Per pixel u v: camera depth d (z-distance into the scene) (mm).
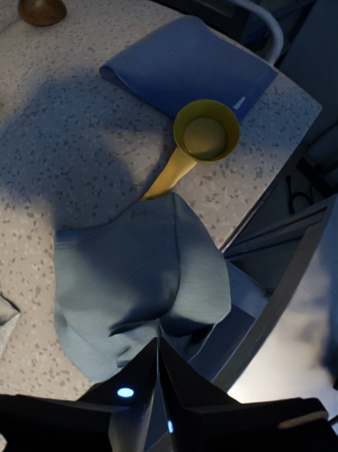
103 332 192
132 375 76
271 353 236
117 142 270
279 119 289
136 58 267
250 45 646
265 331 250
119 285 179
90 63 292
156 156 269
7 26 309
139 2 327
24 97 278
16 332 227
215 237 257
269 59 389
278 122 288
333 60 738
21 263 241
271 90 298
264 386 228
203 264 171
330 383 229
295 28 723
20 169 260
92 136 271
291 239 404
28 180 258
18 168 260
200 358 817
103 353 210
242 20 369
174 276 160
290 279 279
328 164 1188
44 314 233
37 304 235
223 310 162
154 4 327
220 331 839
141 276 169
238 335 838
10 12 285
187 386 70
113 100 281
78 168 263
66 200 256
